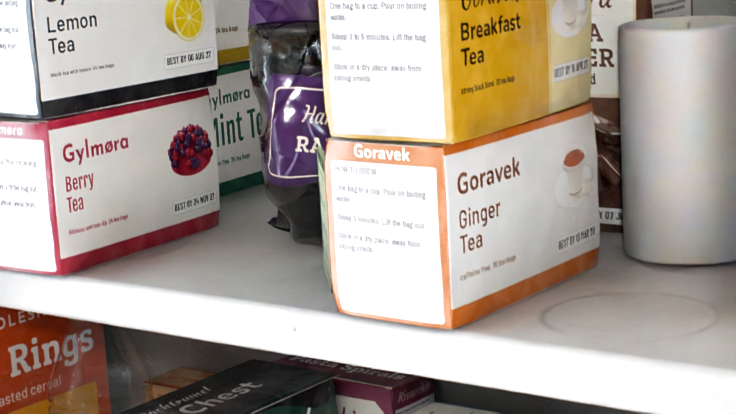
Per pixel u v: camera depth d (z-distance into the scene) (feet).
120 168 2.870
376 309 2.392
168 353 4.259
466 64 2.261
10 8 2.715
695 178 2.570
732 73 2.549
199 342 4.183
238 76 3.419
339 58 2.330
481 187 2.345
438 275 2.312
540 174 2.472
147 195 2.933
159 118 2.948
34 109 2.733
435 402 3.618
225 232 3.063
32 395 4.096
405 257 2.338
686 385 2.113
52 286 2.812
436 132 2.264
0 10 2.732
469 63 2.267
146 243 2.941
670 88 2.551
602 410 3.498
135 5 2.862
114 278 2.752
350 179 2.374
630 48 2.591
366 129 2.328
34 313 4.081
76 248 2.796
